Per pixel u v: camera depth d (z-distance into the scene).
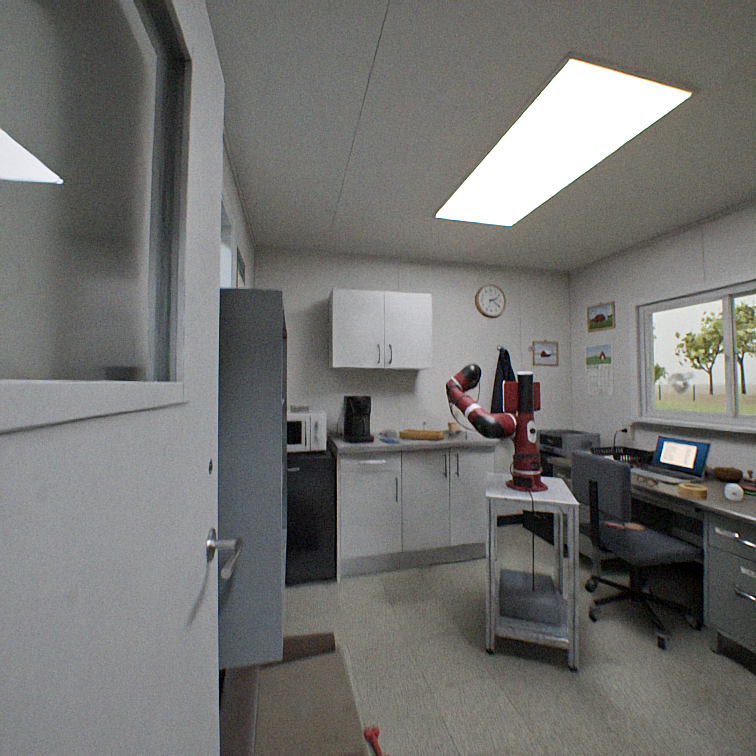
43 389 0.236
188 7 0.535
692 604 2.025
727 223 2.170
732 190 1.957
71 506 0.273
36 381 0.231
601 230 2.519
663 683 1.483
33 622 0.229
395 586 2.278
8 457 0.212
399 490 2.447
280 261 2.861
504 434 1.851
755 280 2.052
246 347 0.912
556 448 2.960
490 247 2.856
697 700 1.391
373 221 2.395
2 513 0.207
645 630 1.821
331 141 1.592
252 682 1.378
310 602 2.108
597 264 3.147
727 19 1.010
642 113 1.392
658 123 1.456
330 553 2.307
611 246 2.815
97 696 0.301
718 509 1.596
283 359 1.749
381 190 2.007
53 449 0.253
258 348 0.919
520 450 1.841
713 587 1.638
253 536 0.901
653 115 1.401
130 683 0.363
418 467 2.484
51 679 0.244
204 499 0.669
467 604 2.082
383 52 1.151
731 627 1.559
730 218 2.154
